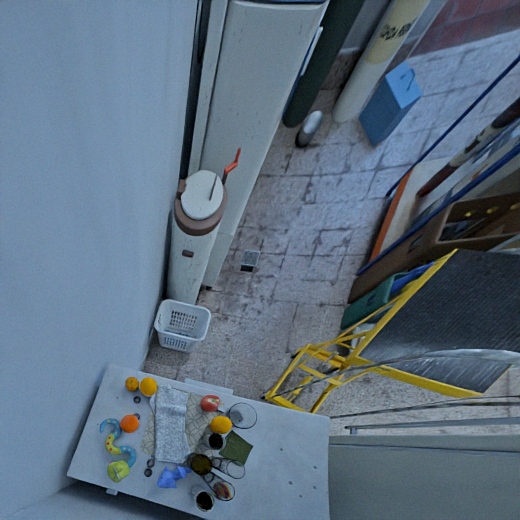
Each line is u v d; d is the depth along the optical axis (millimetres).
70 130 367
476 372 861
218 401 522
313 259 1796
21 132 292
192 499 526
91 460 547
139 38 553
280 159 1999
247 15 932
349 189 1915
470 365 867
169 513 680
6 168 275
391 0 1837
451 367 866
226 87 1012
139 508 643
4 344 290
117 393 598
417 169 1781
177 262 1230
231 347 1613
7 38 282
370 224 1841
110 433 567
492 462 489
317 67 1879
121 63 492
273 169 1984
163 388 587
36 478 462
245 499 528
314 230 1854
